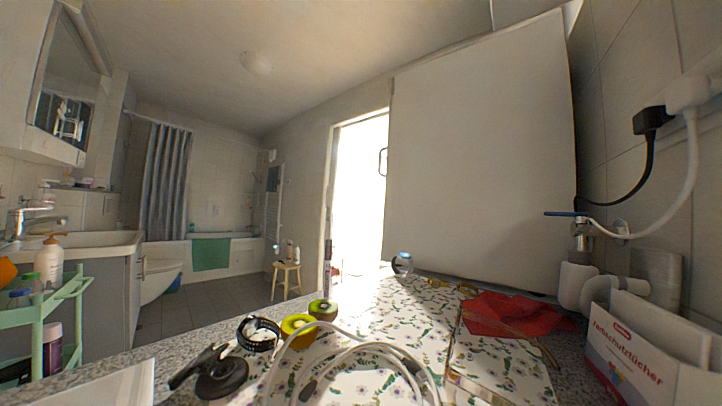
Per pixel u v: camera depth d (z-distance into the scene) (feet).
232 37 3.903
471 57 1.773
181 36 3.786
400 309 1.140
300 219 7.140
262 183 9.858
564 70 1.288
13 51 1.445
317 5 3.208
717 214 0.465
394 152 2.326
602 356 0.563
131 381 0.442
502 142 1.582
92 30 2.046
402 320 1.009
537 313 1.009
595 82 1.156
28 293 1.179
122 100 4.832
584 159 1.376
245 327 0.699
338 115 6.220
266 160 9.741
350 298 1.263
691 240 0.538
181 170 6.590
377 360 0.690
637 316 0.495
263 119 8.396
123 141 5.589
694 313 0.507
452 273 1.792
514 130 1.521
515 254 1.465
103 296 2.066
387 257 2.283
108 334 2.084
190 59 4.520
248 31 3.764
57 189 2.627
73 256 1.846
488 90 1.666
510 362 0.668
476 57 1.740
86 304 1.941
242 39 3.974
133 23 3.374
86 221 2.913
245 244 8.355
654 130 0.605
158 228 5.919
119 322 2.177
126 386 0.425
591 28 1.140
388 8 3.210
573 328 0.876
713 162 0.478
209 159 8.755
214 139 8.870
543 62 1.379
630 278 0.689
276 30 3.766
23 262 1.562
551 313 0.961
